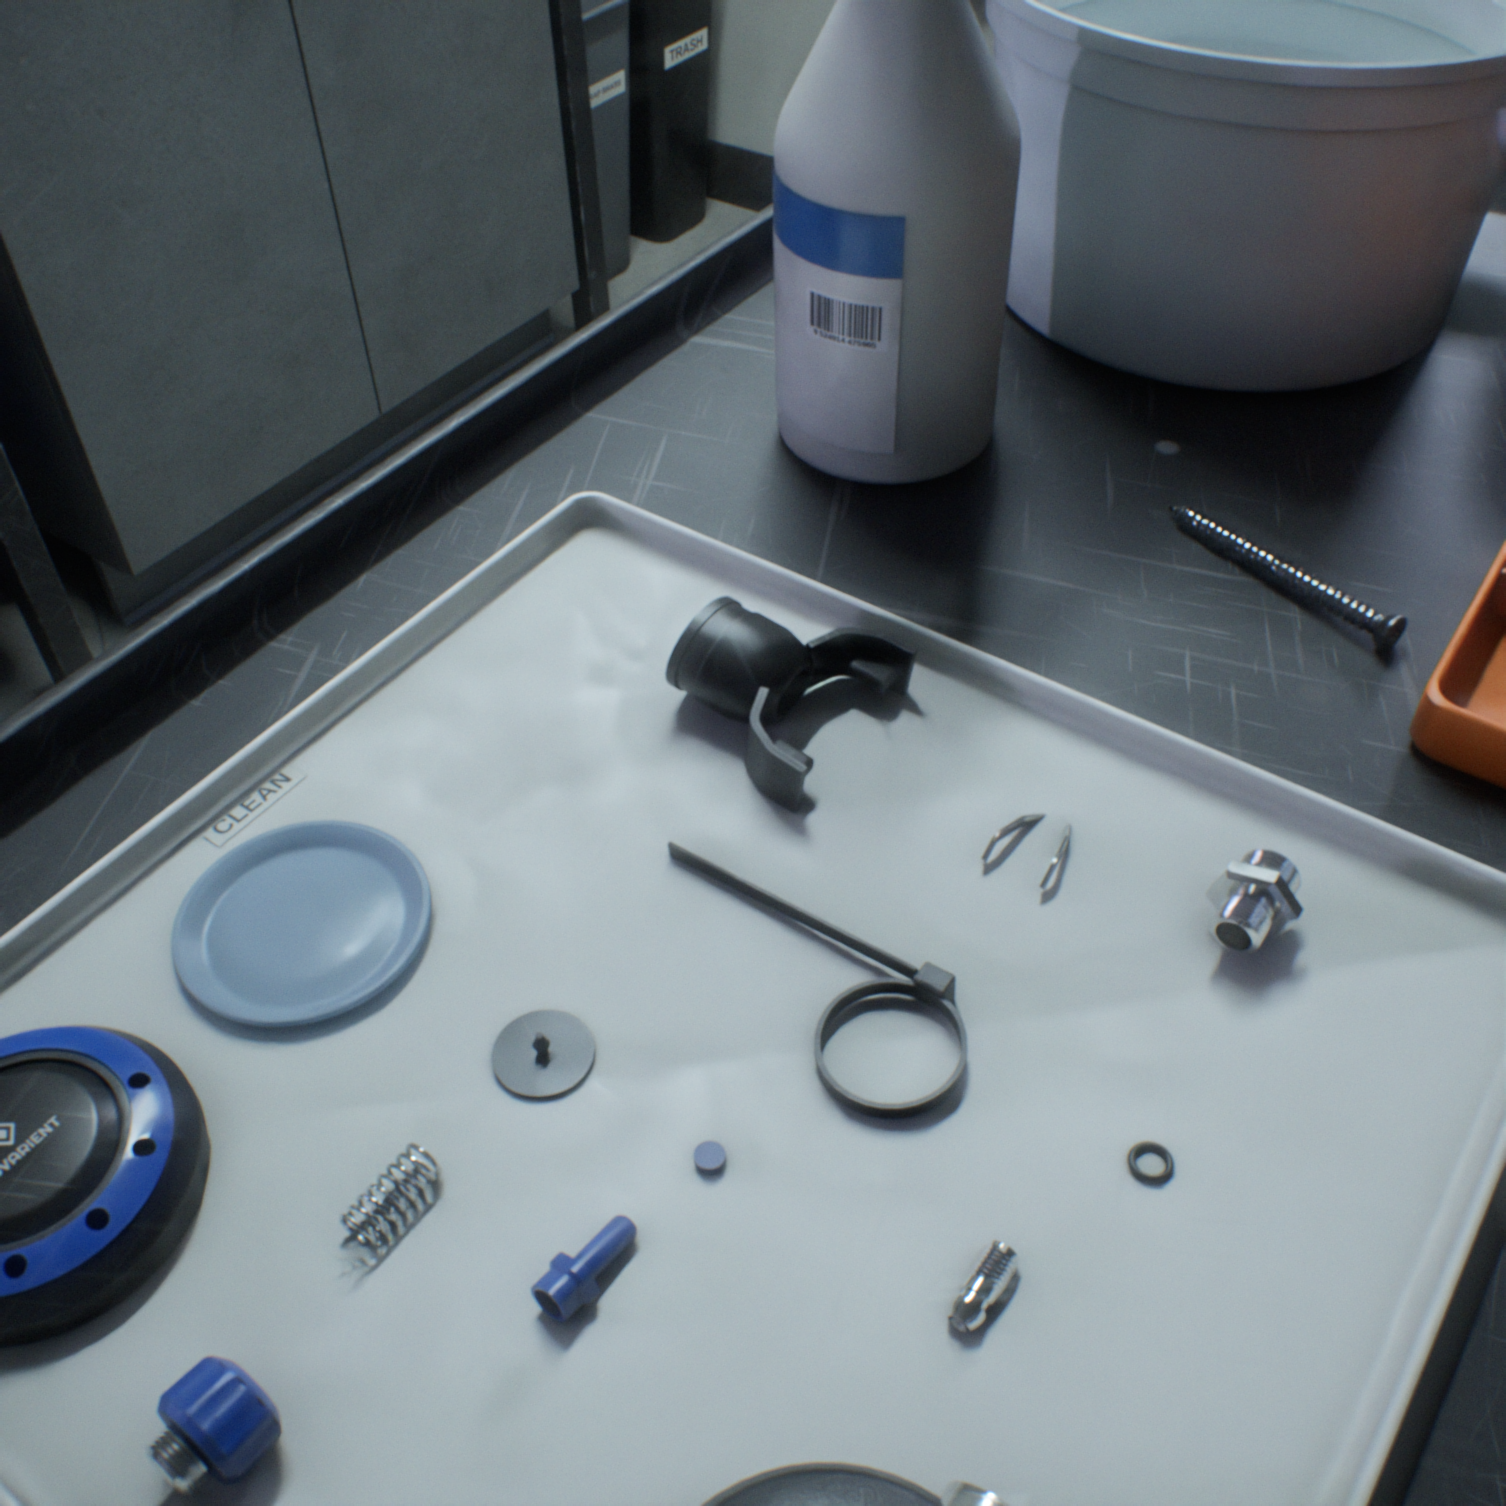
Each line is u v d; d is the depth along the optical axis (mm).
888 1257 292
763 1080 321
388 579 452
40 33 1314
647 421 509
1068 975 338
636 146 2291
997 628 429
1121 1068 321
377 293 1786
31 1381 277
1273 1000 332
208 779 374
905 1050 325
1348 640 422
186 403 1620
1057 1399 271
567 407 512
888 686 395
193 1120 306
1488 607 422
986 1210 298
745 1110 316
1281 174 450
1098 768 384
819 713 400
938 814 374
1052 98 477
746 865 364
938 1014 332
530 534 444
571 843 370
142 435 1589
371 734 399
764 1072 322
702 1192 303
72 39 1341
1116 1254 291
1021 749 389
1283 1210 296
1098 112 464
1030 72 482
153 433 1600
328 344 1756
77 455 1555
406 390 1896
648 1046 328
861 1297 286
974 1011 332
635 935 349
